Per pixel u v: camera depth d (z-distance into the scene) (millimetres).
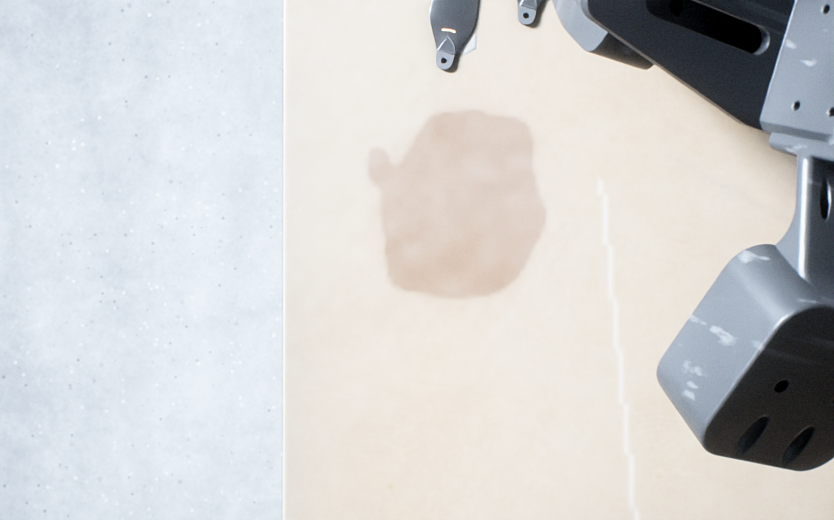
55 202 1357
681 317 555
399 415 554
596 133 556
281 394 1354
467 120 556
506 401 554
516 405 554
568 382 554
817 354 397
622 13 390
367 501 554
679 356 411
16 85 1358
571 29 454
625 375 554
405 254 555
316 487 553
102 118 1358
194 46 1358
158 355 1355
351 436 554
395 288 555
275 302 1355
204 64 1358
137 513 1353
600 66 556
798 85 409
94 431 1354
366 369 555
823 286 397
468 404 554
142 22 1359
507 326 555
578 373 554
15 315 1355
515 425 554
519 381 554
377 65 556
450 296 555
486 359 555
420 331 555
